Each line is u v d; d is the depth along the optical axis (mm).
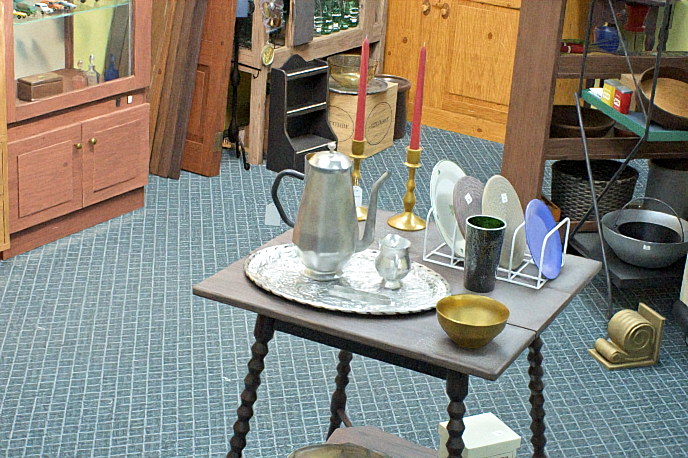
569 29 5721
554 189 4574
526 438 3402
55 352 3671
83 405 3402
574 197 4510
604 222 4189
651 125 3866
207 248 4473
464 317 2291
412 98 6074
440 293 2412
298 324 2303
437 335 2266
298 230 2420
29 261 4261
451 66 5924
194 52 5017
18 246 4296
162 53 5075
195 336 3828
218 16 5003
